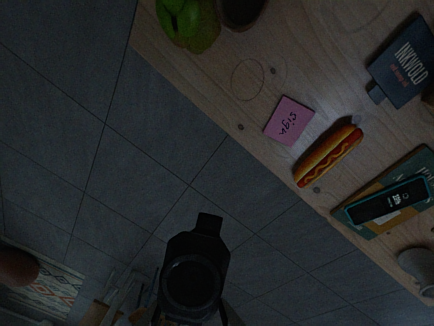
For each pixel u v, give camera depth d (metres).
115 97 1.194
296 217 1.503
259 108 0.485
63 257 2.443
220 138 1.237
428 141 0.475
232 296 2.333
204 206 1.588
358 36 0.391
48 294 3.233
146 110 1.209
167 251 0.138
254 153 0.555
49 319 4.040
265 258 1.840
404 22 0.375
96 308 2.154
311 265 1.793
